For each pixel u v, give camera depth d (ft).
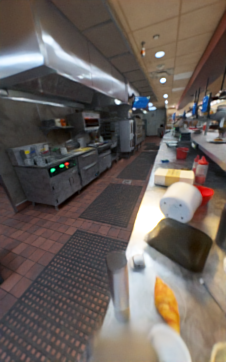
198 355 0.989
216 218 2.311
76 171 9.007
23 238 6.167
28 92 7.839
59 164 7.505
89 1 4.149
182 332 1.102
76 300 3.771
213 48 6.350
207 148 4.295
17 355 2.937
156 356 0.175
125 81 11.201
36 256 5.223
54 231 6.440
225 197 2.888
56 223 6.982
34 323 3.387
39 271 4.654
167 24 5.606
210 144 4.895
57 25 4.456
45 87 8.015
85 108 13.400
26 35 3.674
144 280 1.488
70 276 4.400
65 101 10.894
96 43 6.263
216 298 1.276
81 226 6.623
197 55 8.574
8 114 7.307
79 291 3.988
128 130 16.934
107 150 13.458
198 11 5.061
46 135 9.721
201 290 1.361
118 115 16.881
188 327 1.126
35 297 3.932
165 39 6.621
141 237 2.052
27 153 7.728
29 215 7.858
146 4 4.577
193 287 1.390
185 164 5.231
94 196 9.387
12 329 3.313
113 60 8.031
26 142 8.380
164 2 4.557
